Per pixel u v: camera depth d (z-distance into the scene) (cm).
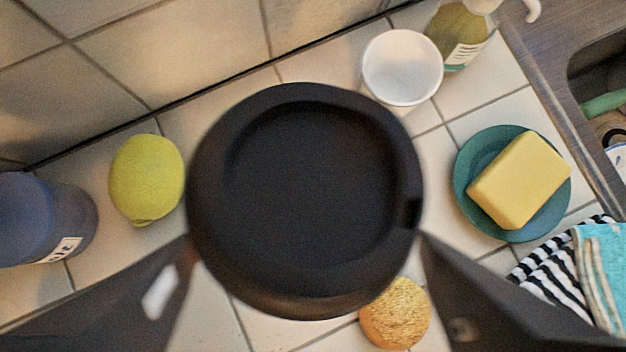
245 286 10.4
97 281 39.8
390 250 10.1
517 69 43.7
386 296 36.5
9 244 31.6
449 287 10.1
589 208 41.1
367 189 11.6
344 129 12.3
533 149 37.6
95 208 40.3
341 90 12.1
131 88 36.2
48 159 44.2
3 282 39.7
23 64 27.1
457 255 10.3
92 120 38.4
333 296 9.5
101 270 39.9
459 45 36.3
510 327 7.6
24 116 32.8
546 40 44.1
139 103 39.6
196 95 43.3
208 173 10.5
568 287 37.2
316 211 11.2
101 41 28.5
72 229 36.0
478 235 40.6
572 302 36.3
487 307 8.4
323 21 40.5
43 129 36.0
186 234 11.8
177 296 10.8
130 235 40.5
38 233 32.1
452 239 40.5
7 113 31.4
